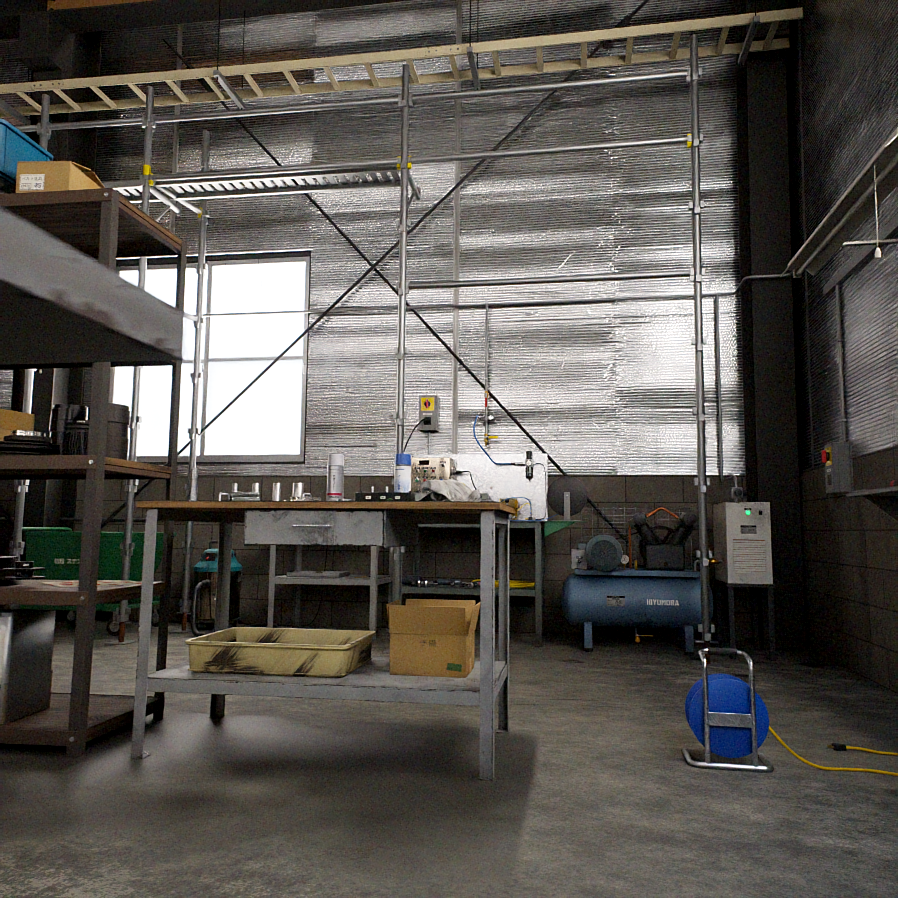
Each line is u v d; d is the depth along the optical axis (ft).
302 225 20.638
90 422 8.610
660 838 6.180
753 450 18.009
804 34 16.738
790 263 11.950
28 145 9.977
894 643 12.127
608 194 19.319
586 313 19.084
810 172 16.234
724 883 5.423
